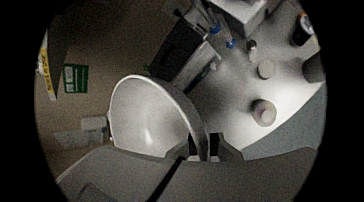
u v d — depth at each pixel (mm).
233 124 410
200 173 50
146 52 528
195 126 89
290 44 241
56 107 363
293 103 251
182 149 87
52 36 87
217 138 92
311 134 546
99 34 309
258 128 341
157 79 109
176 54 350
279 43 272
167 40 379
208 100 487
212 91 473
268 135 909
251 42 304
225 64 429
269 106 221
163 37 508
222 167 51
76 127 607
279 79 287
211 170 51
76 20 207
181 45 335
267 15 268
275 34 277
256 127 347
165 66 386
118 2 262
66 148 701
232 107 414
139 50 493
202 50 310
